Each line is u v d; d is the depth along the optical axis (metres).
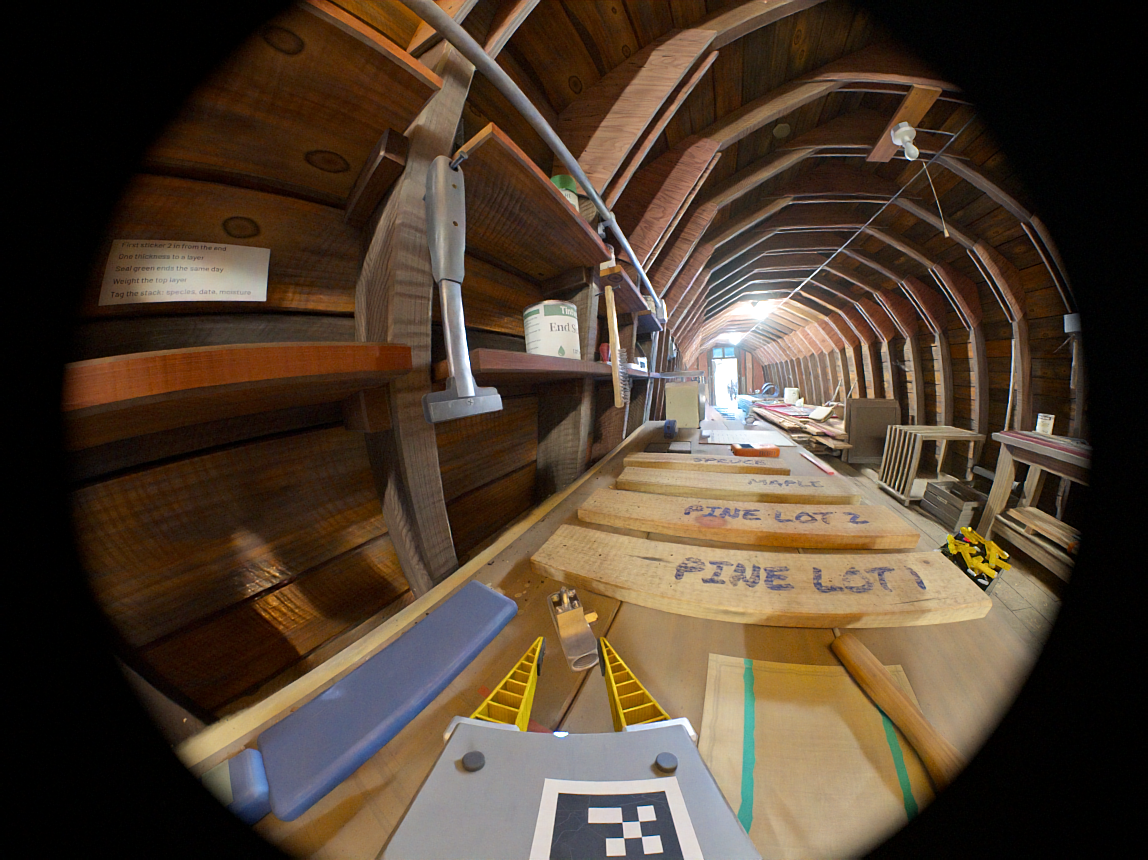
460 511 0.438
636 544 0.264
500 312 0.436
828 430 2.152
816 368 3.635
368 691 0.091
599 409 0.966
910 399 1.447
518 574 0.255
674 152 0.561
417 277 0.173
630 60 0.242
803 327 3.331
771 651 0.119
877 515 0.192
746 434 0.763
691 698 0.104
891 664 0.061
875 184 0.540
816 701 0.070
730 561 0.207
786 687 0.088
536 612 0.199
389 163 0.113
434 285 0.302
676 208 0.632
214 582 0.089
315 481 0.206
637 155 0.376
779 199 0.921
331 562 0.222
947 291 0.616
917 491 0.993
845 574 0.140
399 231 0.144
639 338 1.179
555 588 0.231
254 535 0.138
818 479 0.327
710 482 0.401
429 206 0.125
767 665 0.109
